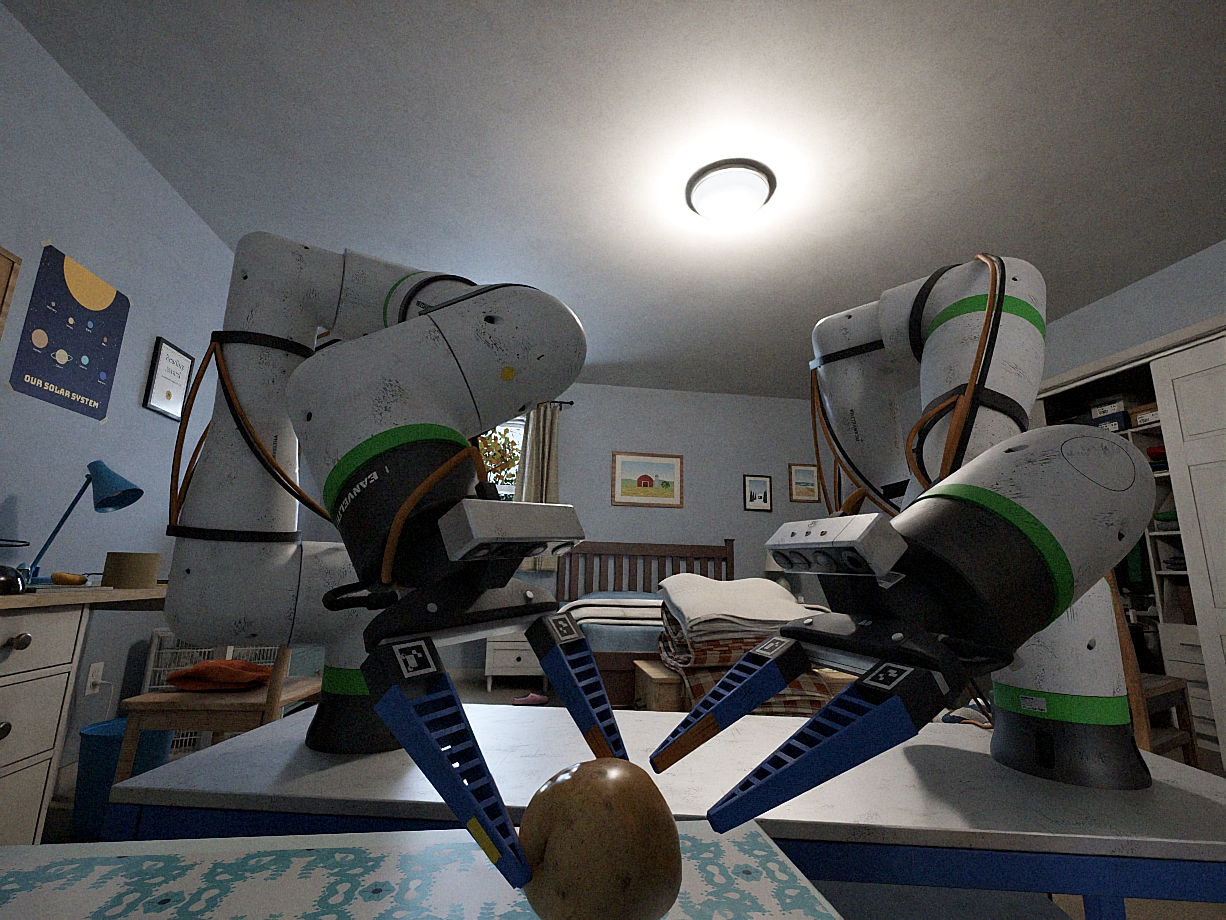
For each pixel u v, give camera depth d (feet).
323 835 1.423
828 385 2.789
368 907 1.116
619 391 16.014
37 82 5.854
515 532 0.996
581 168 7.456
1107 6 5.201
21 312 5.816
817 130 6.724
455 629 1.036
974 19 5.352
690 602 6.714
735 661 6.411
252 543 2.145
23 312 5.839
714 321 11.825
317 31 5.642
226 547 2.097
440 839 1.417
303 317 2.340
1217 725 8.485
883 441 2.680
